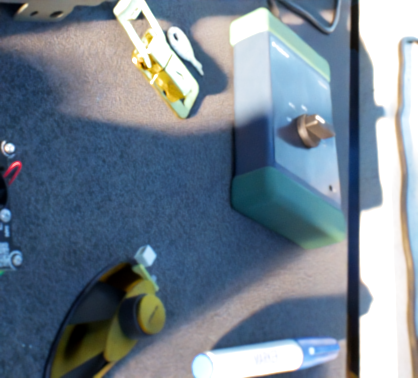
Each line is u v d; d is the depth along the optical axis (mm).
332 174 521
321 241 502
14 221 330
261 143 473
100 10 436
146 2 477
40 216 343
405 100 745
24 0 360
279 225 482
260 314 451
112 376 342
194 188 445
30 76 371
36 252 333
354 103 1022
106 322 323
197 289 413
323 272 530
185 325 394
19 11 370
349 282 1366
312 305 502
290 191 464
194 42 506
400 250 601
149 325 320
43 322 323
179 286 402
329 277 534
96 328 322
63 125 376
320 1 715
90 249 360
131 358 355
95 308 337
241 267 453
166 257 402
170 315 388
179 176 437
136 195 401
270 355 414
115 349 317
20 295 318
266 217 471
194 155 457
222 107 503
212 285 425
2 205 303
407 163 685
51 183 356
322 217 485
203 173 458
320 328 499
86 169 378
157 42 456
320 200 492
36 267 330
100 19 433
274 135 476
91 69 410
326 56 678
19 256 304
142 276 358
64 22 406
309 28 670
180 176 438
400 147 675
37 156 355
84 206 367
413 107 757
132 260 376
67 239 351
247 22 536
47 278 333
